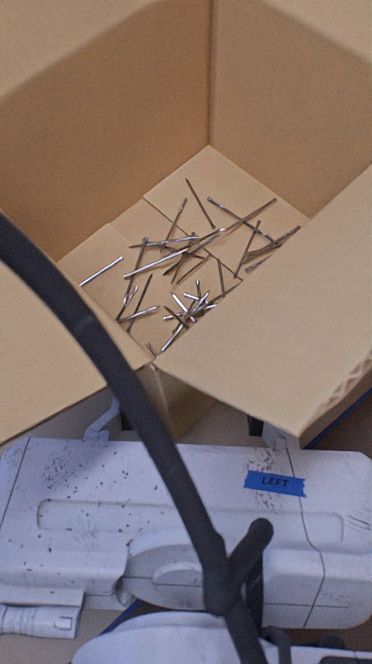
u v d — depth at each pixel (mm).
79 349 194
